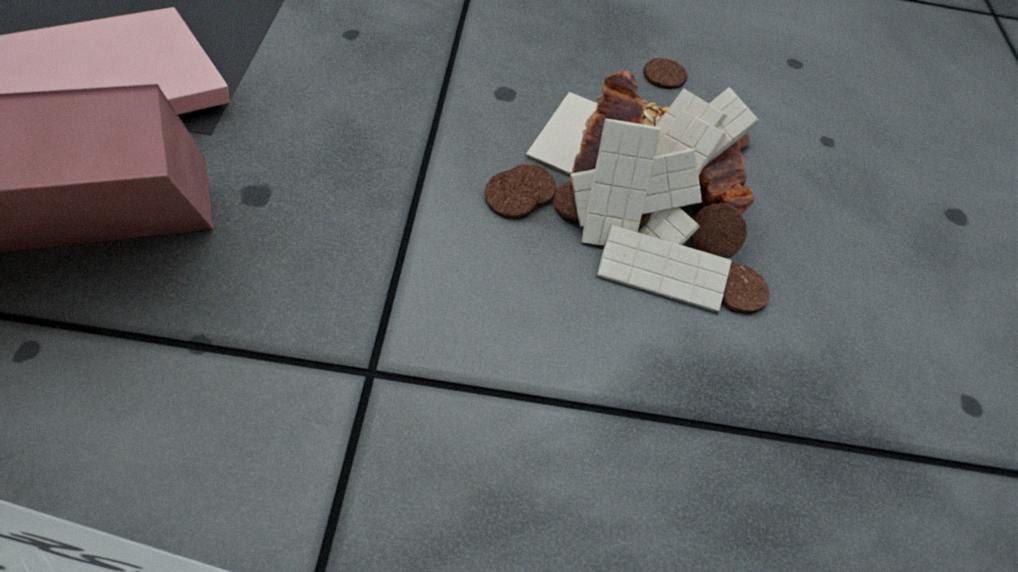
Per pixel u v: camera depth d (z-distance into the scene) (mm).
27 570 261
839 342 765
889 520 650
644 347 732
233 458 613
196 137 833
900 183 933
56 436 606
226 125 850
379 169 837
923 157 971
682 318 760
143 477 594
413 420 653
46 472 588
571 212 811
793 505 648
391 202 809
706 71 1030
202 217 704
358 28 994
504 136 897
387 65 953
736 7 1144
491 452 644
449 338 710
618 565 598
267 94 891
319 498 601
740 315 771
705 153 798
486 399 676
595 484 638
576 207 813
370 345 697
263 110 873
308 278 733
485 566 584
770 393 717
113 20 893
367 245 768
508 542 598
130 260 721
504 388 687
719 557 612
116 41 864
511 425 662
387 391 668
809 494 656
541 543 601
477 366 695
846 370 744
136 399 634
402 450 635
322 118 877
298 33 971
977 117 1042
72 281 698
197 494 591
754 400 709
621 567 597
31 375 636
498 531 603
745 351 744
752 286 786
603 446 660
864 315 792
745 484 655
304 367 675
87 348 658
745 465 666
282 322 699
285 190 801
